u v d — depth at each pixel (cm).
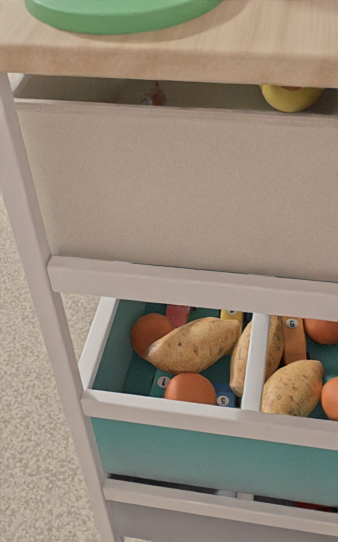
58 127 37.6
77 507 87.0
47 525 85.5
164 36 30.5
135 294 43.0
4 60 31.5
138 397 53.2
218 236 41.1
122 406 52.9
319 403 70.1
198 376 66.3
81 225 42.7
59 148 38.6
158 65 30.1
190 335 67.4
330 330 73.2
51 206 42.0
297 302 40.7
